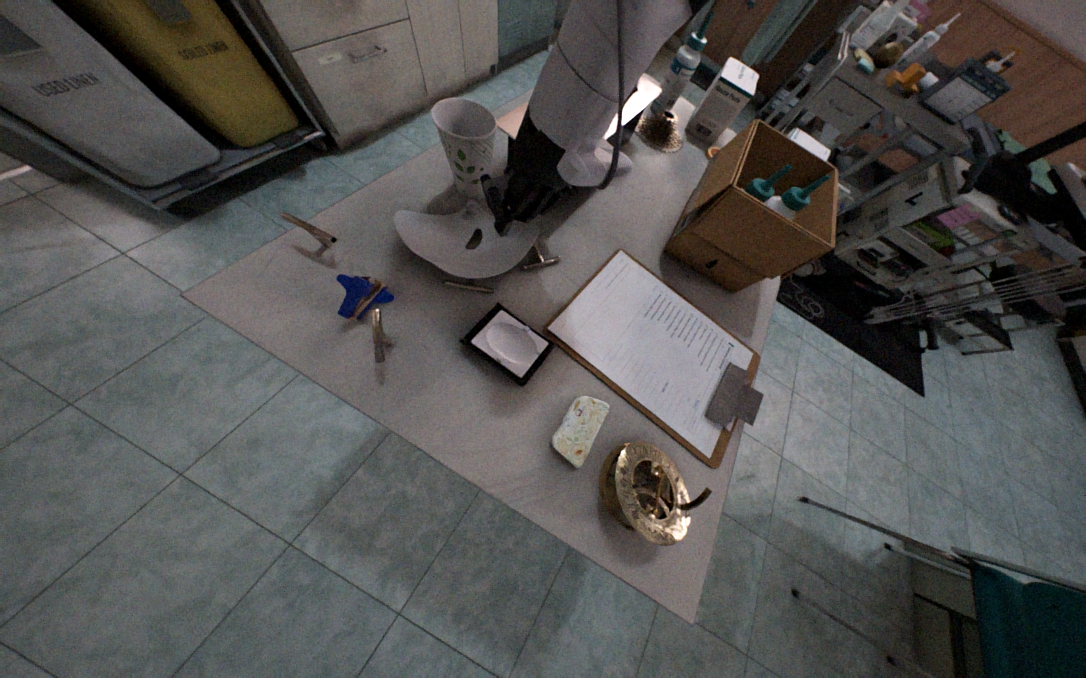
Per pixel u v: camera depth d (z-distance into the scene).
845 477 1.261
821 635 0.984
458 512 0.853
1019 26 1.645
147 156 0.815
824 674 0.940
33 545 0.632
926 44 1.002
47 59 0.617
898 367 1.643
